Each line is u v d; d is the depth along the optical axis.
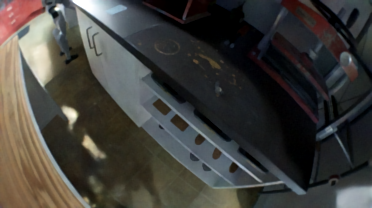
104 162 0.928
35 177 0.135
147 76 0.640
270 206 0.775
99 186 0.811
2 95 0.167
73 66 1.310
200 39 0.473
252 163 0.487
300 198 0.564
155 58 0.373
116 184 0.863
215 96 0.349
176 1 0.611
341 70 0.444
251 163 0.504
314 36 0.500
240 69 0.435
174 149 1.018
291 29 0.585
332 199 0.298
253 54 0.474
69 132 0.953
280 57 0.479
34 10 1.513
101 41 0.625
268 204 0.817
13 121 0.162
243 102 0.361
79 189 0.737
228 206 0.931
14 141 0.143
